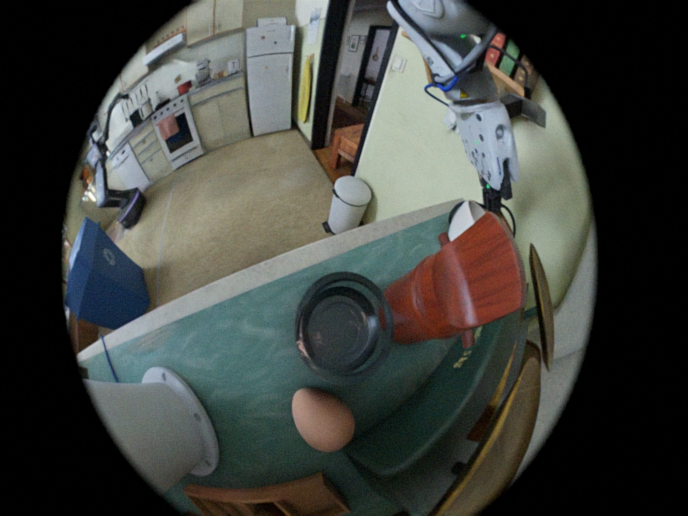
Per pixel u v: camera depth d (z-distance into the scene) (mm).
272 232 1169
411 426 78
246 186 1328
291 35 677
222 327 125
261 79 1064
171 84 553
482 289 63
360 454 75
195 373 99
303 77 1072
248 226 1159
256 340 127
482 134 85
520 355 79
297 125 1847
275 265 162
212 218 1139
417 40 51
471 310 70
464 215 158
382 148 772
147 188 1158
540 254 185
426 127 476
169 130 827
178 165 1302
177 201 1156
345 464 86
